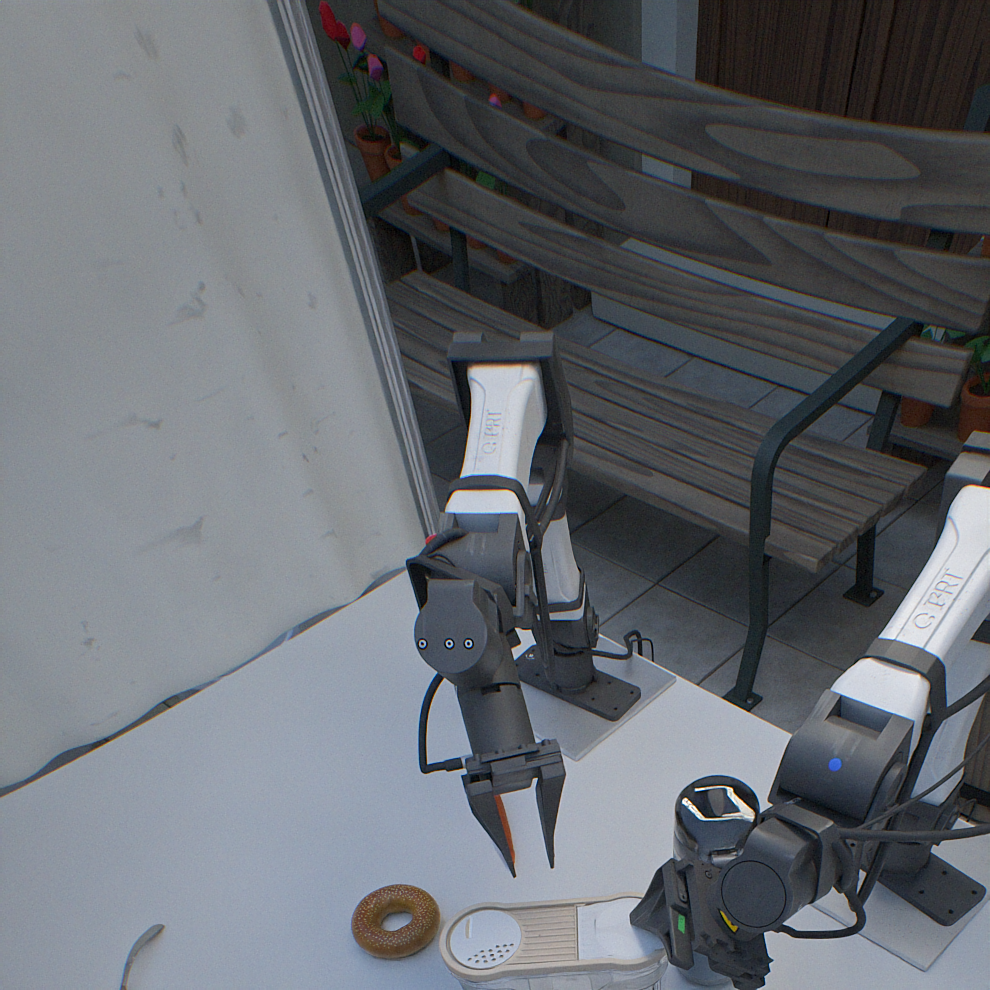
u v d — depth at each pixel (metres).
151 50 1.016
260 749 1.205
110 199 1.015
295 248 1.129
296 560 1.300
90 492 1.081
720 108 2.036
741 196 3.397
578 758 1.155
